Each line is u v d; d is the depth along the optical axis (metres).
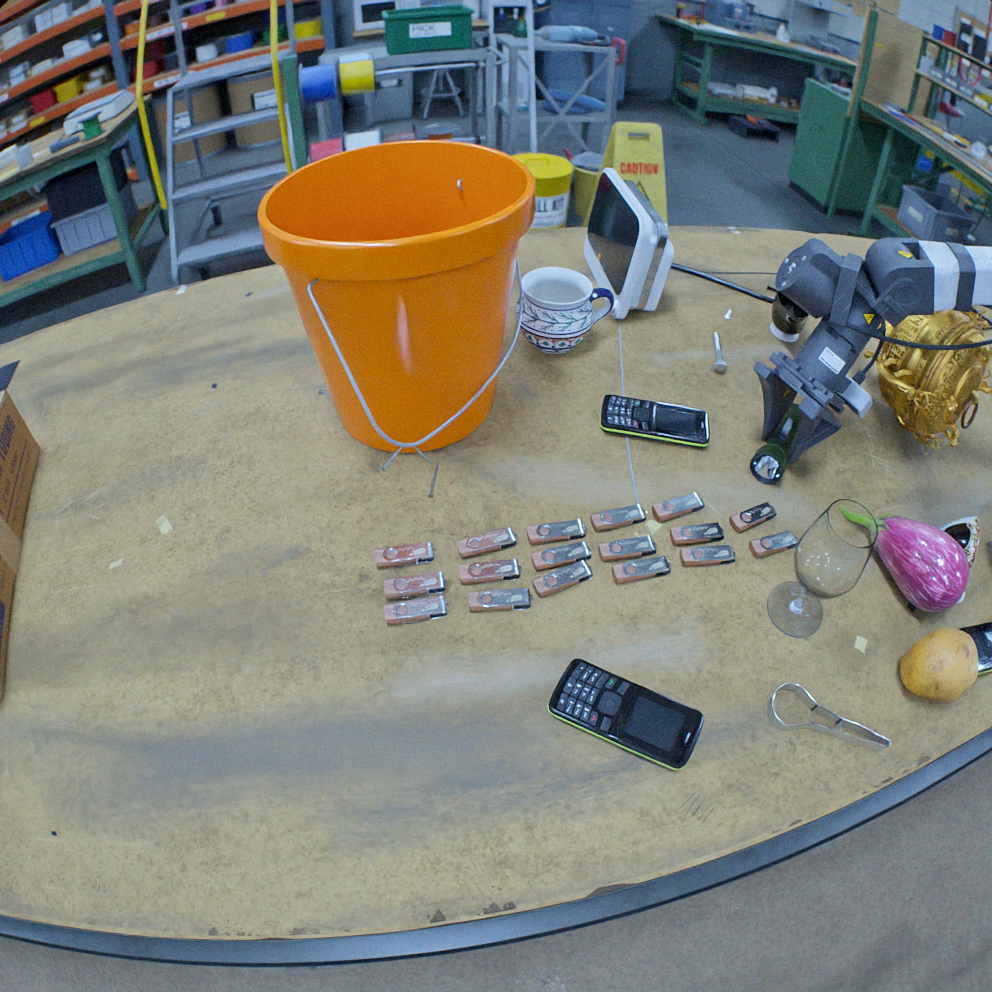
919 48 2.188
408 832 0.457
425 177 0.640
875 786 0.464
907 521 0.572
